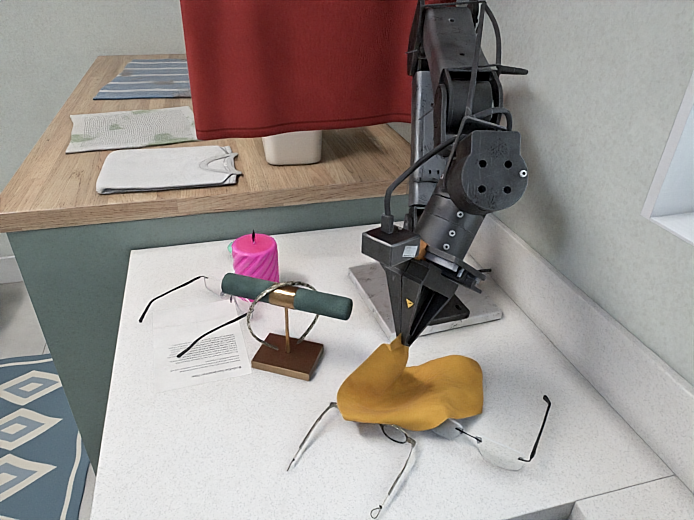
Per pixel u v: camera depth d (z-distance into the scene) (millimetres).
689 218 576
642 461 581
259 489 542
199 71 755
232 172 1018
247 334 757
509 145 454
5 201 904
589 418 634
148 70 1830
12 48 1981
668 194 566
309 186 988
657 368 573
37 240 907
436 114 556
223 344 737
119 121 1305
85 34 2019
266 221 1004
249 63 764
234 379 679
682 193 571
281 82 802
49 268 940
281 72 794
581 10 640
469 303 806
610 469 572
